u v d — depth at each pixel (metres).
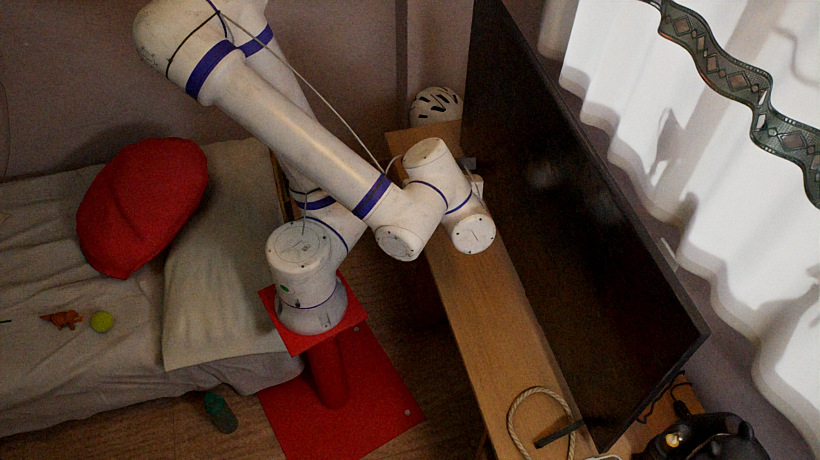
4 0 1.846
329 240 1.458
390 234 1.155
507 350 1.523
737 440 1.098
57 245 2.051
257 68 1.243
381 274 2.537
